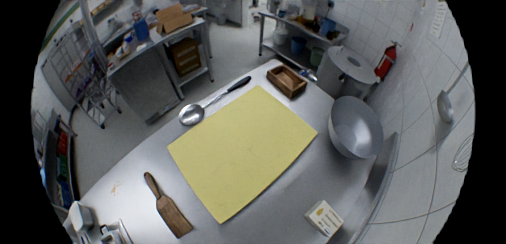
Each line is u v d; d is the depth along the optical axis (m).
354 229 0.220
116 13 1.691
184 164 0.394
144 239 0.231
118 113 1.563
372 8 0.951
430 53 0.235
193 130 0.464
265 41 2.114
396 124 0.455
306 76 1.144
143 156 0.411
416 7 0.384
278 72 0.652
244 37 2.684
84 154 1.057
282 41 2.027
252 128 0.475
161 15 1.090
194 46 1.458
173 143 0.432
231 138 0.453
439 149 0.104
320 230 0.278
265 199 0.364
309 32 1.352
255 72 0.666
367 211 0.237
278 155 0.424
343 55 0.807
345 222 0.286
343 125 0.507
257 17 3.025
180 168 0.386
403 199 0.157
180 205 0.334
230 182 0.373
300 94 0.595
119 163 0.376
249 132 0.467
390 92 0.774
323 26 1.246
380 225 0.169
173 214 0.306
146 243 0.224
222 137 0.454
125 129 1.423
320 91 0.611
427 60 0.269
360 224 0.217
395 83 0.730
